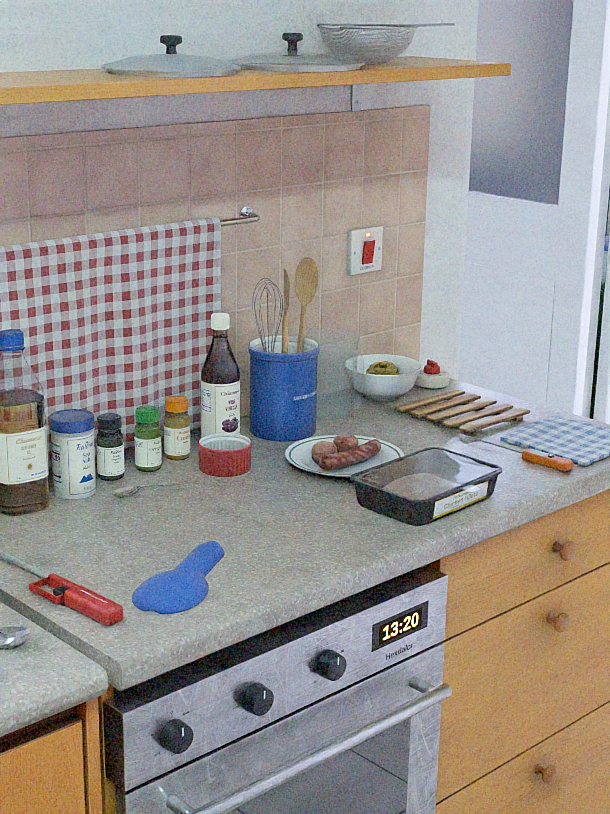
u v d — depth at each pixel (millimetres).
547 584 2228
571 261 3603
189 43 2190
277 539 1930
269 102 2339
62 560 1849
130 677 1589
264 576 1810
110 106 2114
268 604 1733
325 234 2500
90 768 1606
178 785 1696
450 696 2109
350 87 2465
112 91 1824
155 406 2179
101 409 2182
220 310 2295
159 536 1933
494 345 3855
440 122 2658
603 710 2465
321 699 1861
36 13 1985
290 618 1762
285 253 2441
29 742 1533
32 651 1600
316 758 1782
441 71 2270
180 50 2181
